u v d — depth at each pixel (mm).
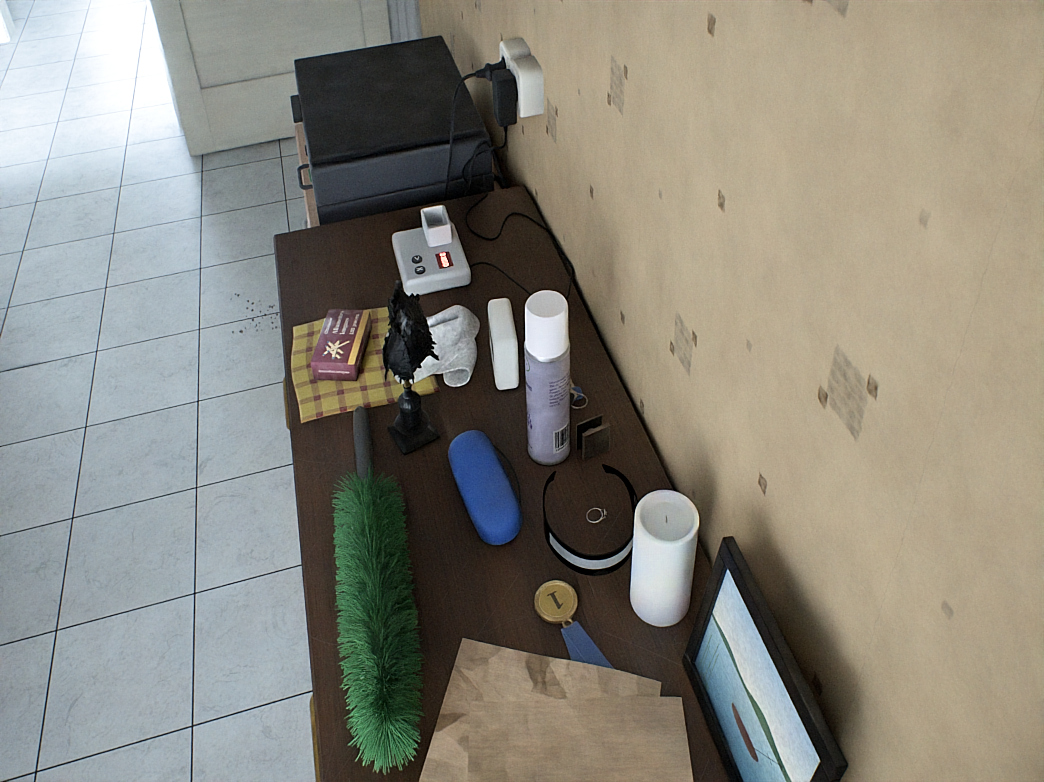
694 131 893
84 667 1995
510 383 1233
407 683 852
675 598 942
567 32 1255
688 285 976
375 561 950
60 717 1912
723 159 839
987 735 597
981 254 526
